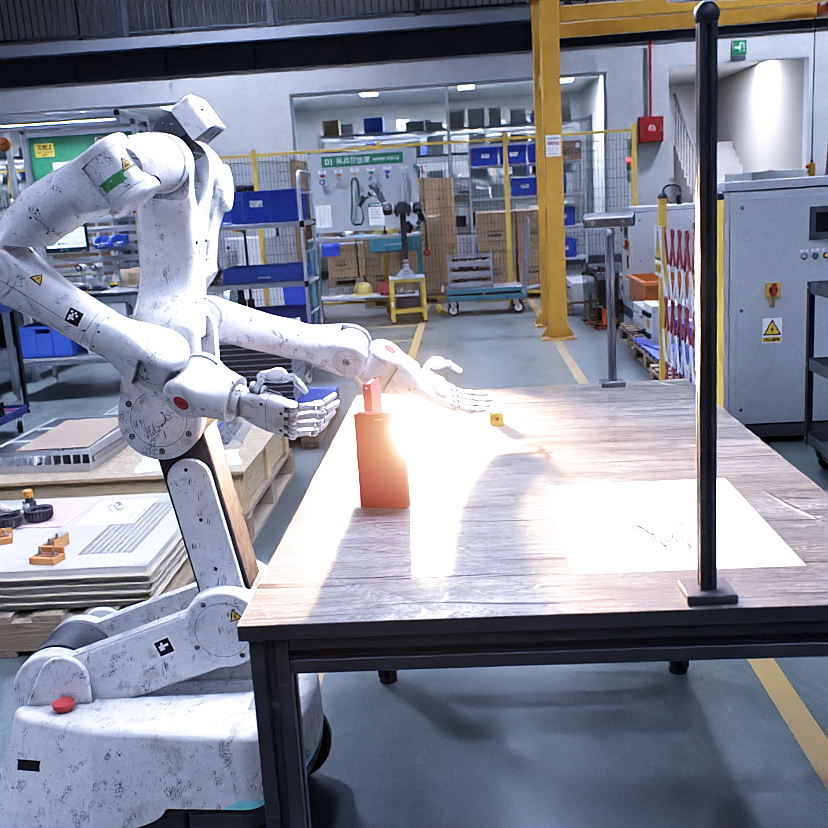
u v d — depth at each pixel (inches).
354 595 52.88
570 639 49.66
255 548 158.09
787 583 50.94
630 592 51.01
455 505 67.03
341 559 58.31
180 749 73.33
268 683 51.28
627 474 71.65
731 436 80.32
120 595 124.10
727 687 105.95
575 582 52.73
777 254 192.56
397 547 59.70
